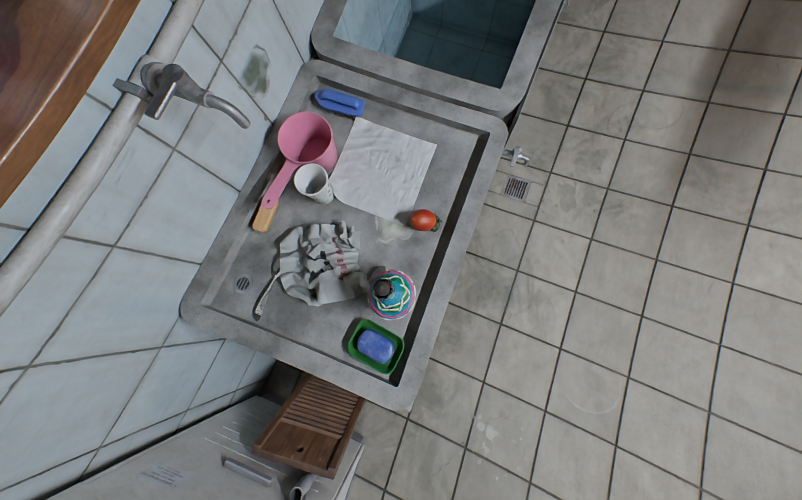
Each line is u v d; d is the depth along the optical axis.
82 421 0.763
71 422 0.742
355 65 0.954
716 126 1.686
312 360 0.811
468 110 0.927
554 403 1.473
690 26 1.799
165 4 0.613
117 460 0.901
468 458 1.449
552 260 1.598
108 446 0.855
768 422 1.435
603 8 1.855
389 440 1.479
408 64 0.945
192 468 0.905
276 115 0.956
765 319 1.506
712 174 1.640
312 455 1.017
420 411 1.494
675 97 1.734
